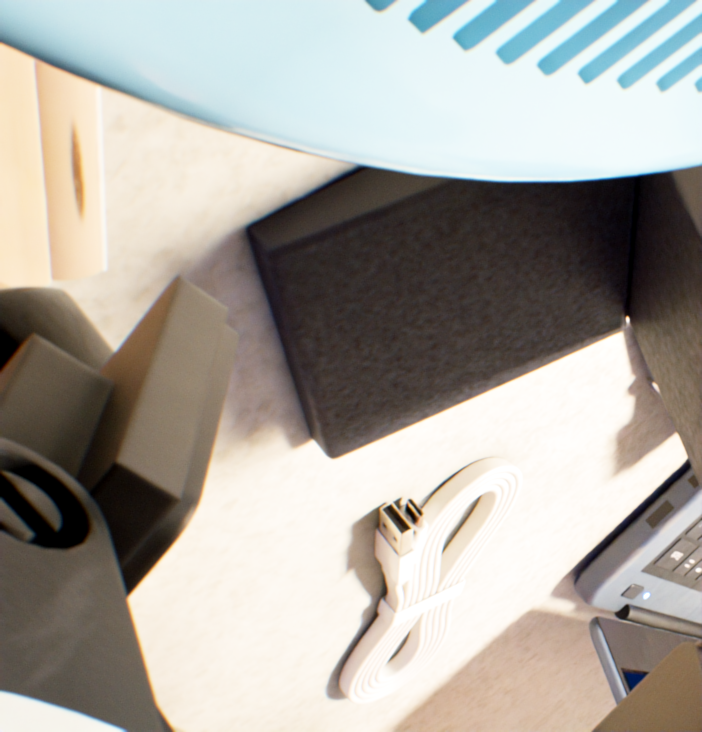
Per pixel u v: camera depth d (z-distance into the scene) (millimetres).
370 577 504
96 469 109
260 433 391
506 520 544
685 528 641
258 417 385
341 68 88
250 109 88
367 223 330
